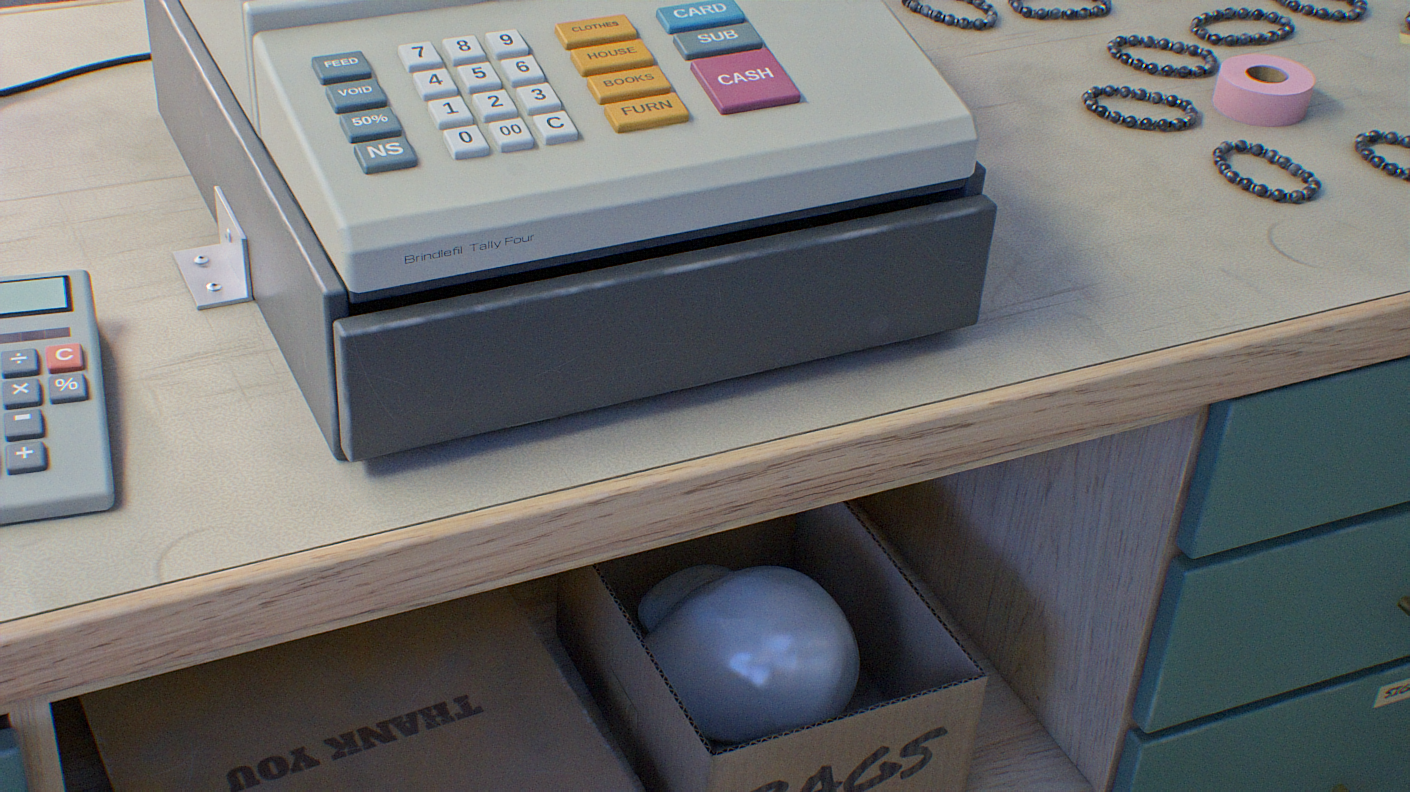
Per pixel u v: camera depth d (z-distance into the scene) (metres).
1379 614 1.329
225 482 0.949
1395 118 1.317
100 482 0.925
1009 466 1.376
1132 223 1.192
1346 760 1.420
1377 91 1.348
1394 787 1.469
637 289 0.957
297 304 0.967
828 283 1.007
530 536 0.950
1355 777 1.438
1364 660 1.354
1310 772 1.409
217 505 0.935
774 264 0.985
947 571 1.493
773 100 0.992
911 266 1.025
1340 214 1.210
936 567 1.508
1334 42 1.409
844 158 0.984
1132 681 1.293
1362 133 1.280
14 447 0.933
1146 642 1.275
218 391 1.009
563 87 0.985
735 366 1.013
